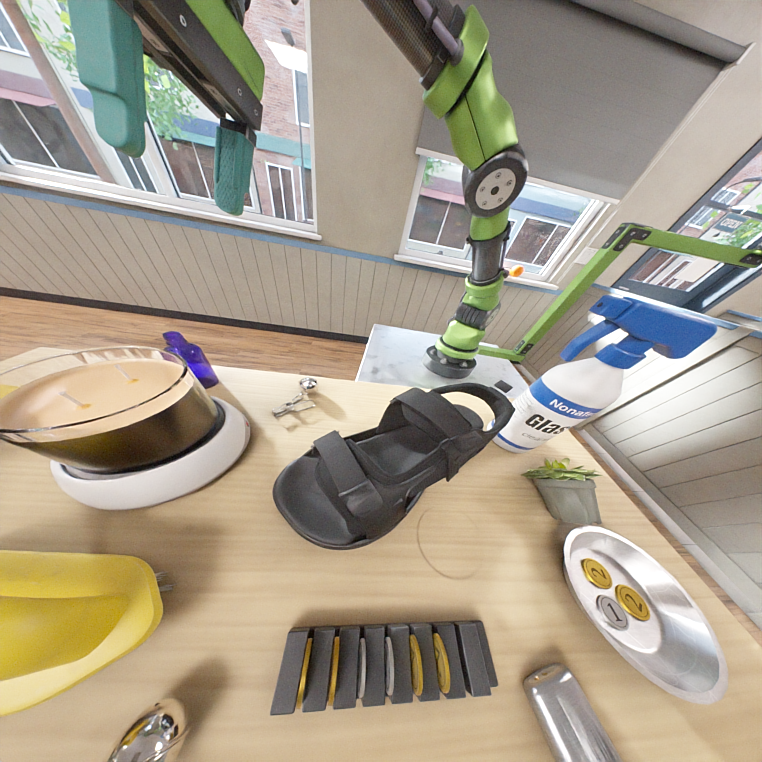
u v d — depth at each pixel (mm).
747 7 892
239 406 283
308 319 2009
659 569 190
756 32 934
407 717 124
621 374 199
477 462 275
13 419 129
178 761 105
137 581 127
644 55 970
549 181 1283
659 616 178
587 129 1131
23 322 1596
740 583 920
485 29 180
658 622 175
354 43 951
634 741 130
